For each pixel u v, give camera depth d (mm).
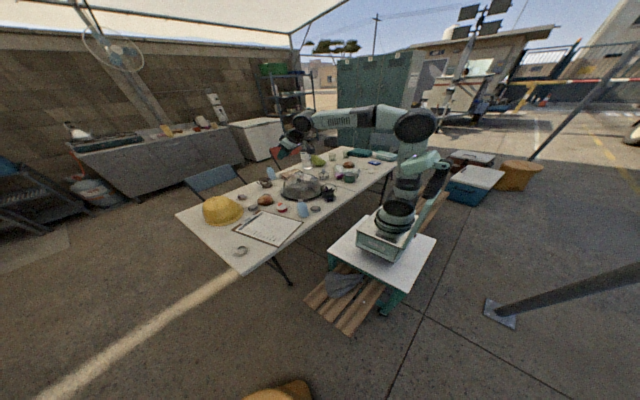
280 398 655
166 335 1141
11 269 1651
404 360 981
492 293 1251
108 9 1953
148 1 1977
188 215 1128
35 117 2013
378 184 2603
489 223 1823
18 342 1152
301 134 617
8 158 2015
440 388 887
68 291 1435
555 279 1310
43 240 1964
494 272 1380
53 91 2017
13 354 1099
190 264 1592
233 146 3032
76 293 1416
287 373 962
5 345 1142
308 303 887
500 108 5738
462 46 6282
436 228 1803
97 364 1037
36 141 2091
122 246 1824
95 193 2230
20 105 1919
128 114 2502
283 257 1603
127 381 969
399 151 545
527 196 2171
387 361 981
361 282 954
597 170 2608
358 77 2752
